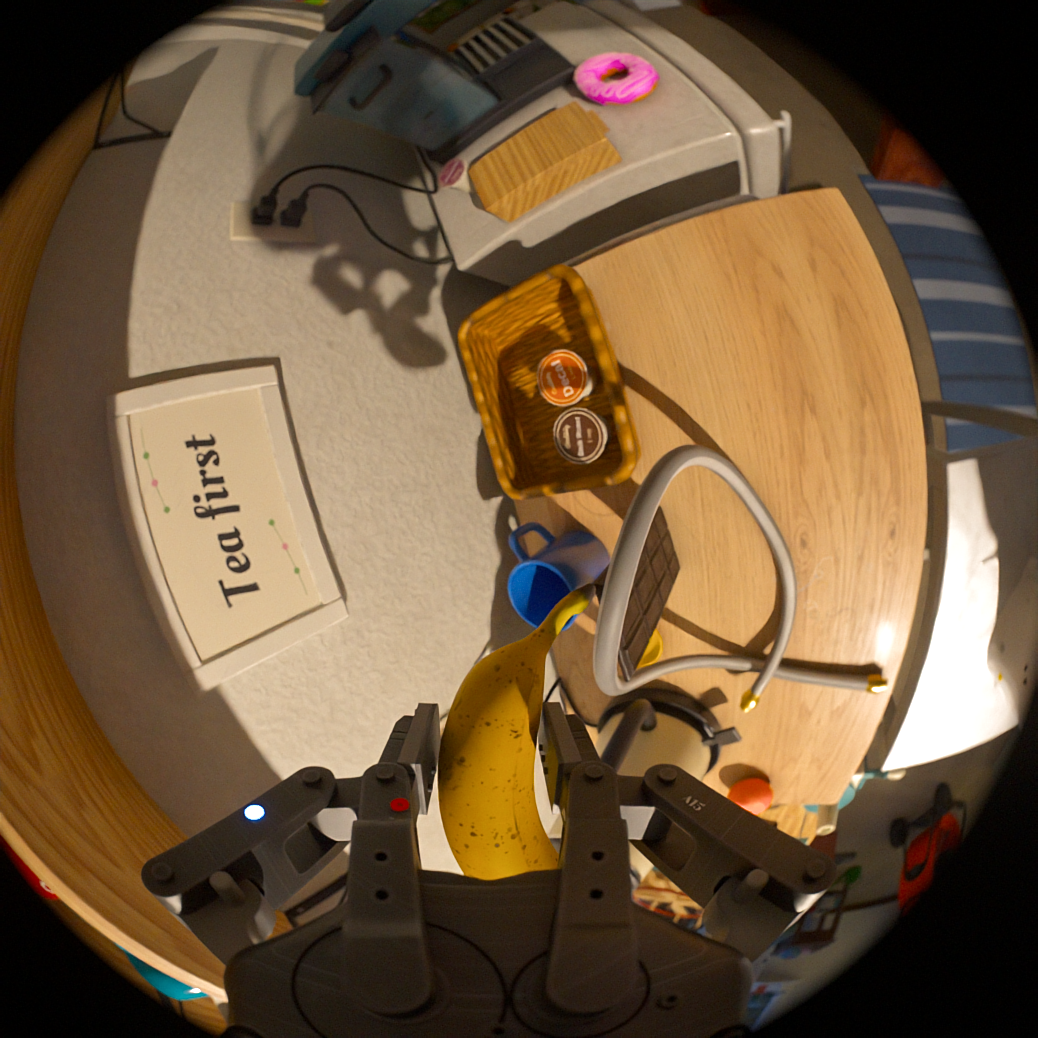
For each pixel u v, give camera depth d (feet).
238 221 0.776
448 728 0.329
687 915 1.651
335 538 1.094
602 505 1.168
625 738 0.877
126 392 0.569
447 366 1.541
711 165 0.638
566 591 1.312
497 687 0.326
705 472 0.902
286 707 0.888
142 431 0.624
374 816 0.185
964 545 0.341
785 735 0.847
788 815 1.136
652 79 0.405
